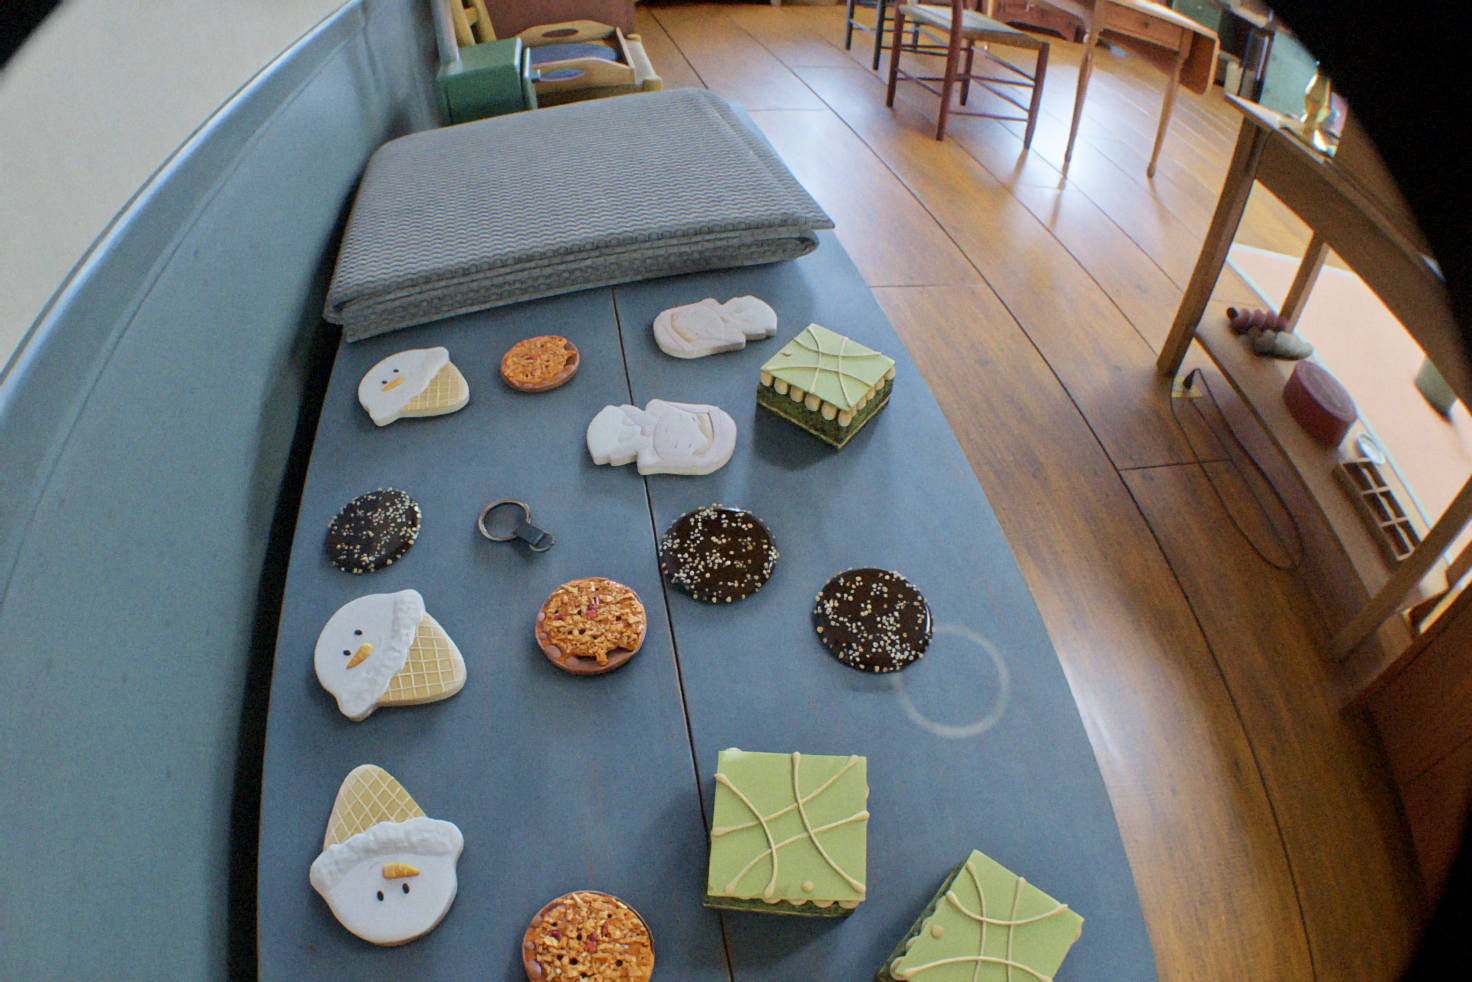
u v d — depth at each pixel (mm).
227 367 477
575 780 384
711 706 405
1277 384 1191
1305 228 2114
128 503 344
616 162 689
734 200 628
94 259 289
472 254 594
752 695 407
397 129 999
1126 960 304
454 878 348
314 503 503
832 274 632
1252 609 1068
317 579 465
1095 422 1335
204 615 423
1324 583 1087
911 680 407
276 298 568
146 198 333
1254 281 1728
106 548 319
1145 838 873
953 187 1922
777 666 416
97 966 239
